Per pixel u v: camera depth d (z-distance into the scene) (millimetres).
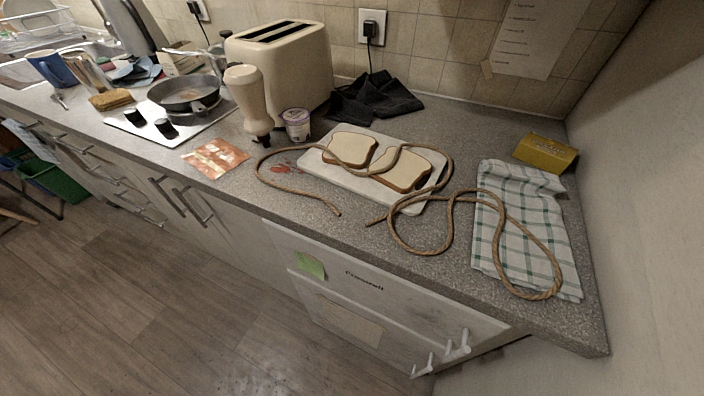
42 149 913
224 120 662
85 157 953
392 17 660
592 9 498
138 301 1222
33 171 1553
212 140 591
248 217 610
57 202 1675
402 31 673
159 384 998
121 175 897
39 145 900
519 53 595
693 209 263
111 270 1335
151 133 612
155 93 697
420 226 422
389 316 568
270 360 1050
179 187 689
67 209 1632
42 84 827
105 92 731
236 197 472
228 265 1350
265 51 490
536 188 440
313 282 664
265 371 1024
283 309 1191
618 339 294
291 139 578
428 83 737
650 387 244
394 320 572
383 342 774
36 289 1268
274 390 982
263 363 1043
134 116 639
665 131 331
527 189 450
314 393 974
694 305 232
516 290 334
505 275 350
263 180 492
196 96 717
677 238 268
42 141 957
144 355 1066
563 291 333
